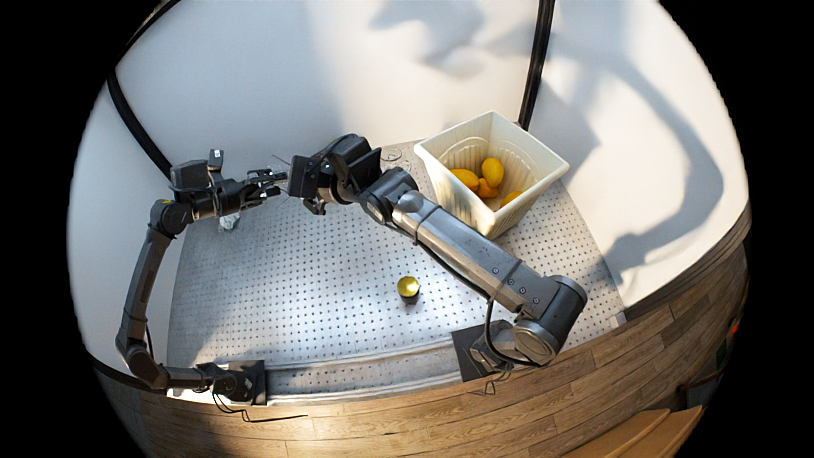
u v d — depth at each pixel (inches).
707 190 12.54
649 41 12.90
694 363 40.49
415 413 48.37
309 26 24.30
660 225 19.43
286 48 25.88
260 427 46.98
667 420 26.67
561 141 34.07
